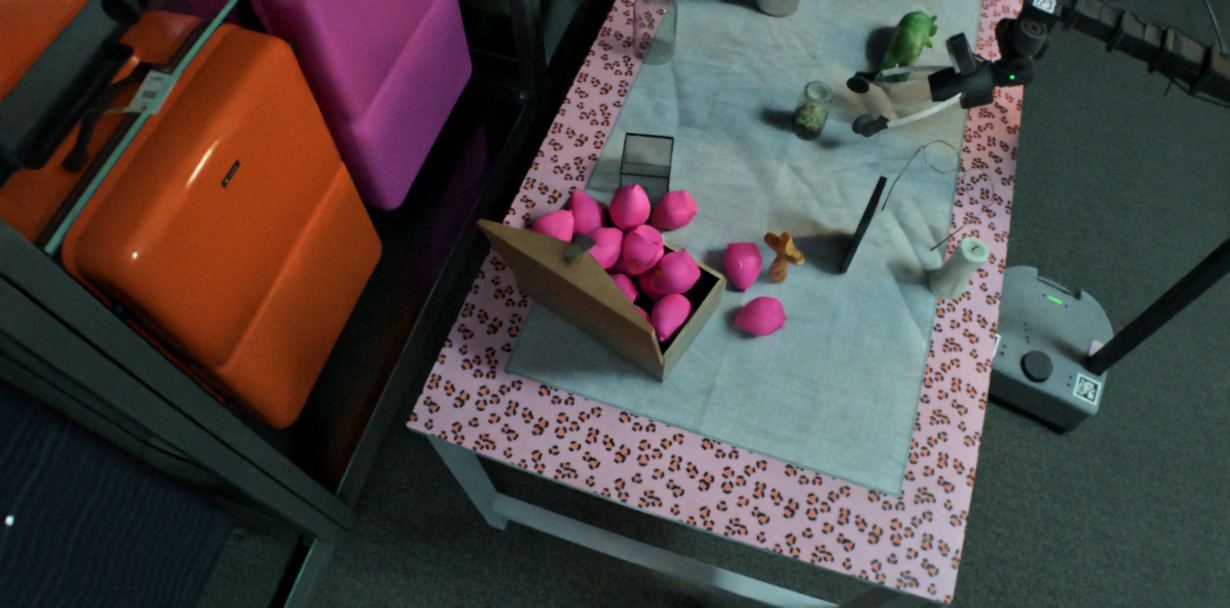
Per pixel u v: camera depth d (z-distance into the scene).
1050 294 1.870
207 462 1.120
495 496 1.556
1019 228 2.147
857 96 1.420
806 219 1.296
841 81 1.435
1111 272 2.093
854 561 1.052
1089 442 1.868
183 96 1.138
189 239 1.115
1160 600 1.693
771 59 1.453
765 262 1.257
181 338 1.179
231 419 1.157
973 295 1.243
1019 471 1.832
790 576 1.714
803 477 1.104
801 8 1.519
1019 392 1.815
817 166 1.345
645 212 1.149
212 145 1.116
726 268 1.212
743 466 1.109
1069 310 1.852
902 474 1.107
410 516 1.747
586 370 1.166
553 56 2.255
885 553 1.057
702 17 1.497
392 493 1.769
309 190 1.398
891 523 1.076
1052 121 2.331
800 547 1.059
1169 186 2.238
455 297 1.999
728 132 1.372
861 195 1.321
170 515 1.268
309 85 1.453
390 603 1.658
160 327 1.147
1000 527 1.770
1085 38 2.508
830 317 1.216
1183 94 2.416
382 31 1.511
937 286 1.228
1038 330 1.825
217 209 1.160
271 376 1.441
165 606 1.303
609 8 2.474
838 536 1.067
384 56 1.548
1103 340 1.818
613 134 1.362
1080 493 1.809
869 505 1.087
